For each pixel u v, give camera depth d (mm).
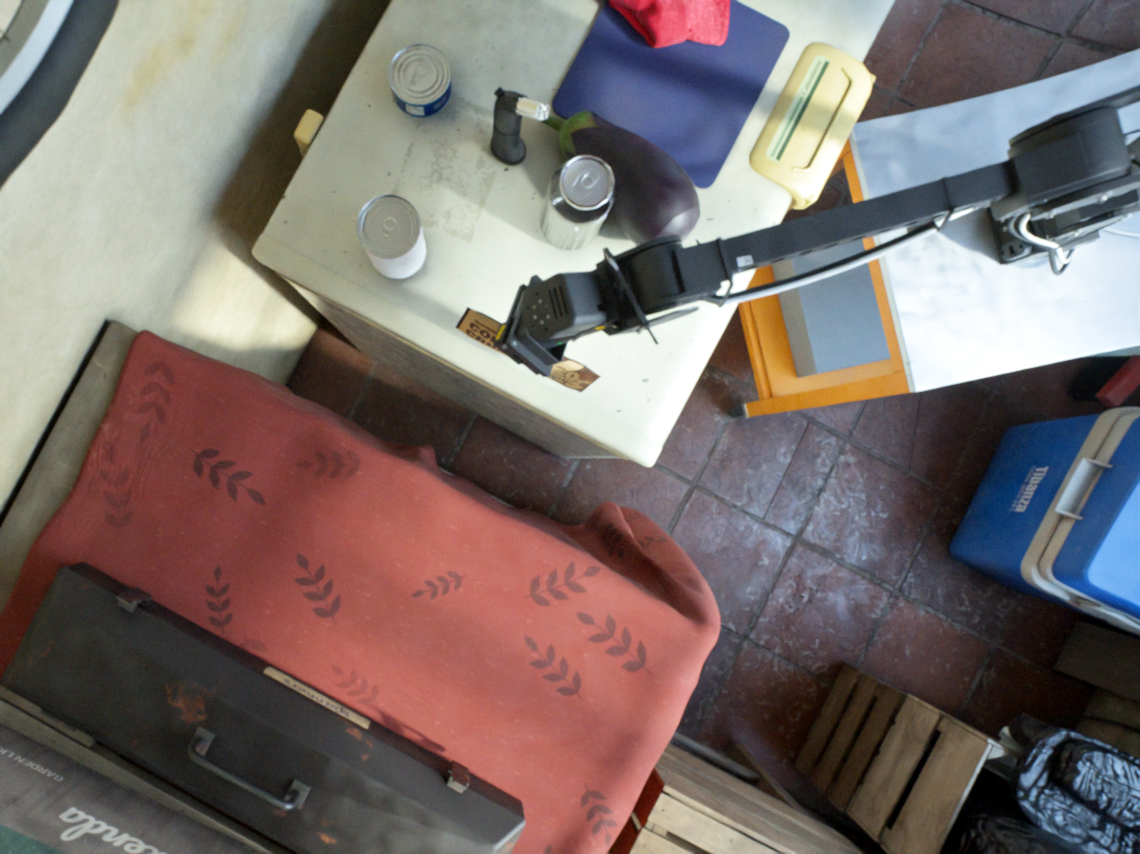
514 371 1017
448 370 1175
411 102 997
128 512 968
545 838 946
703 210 1029
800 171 1025
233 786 862
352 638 960
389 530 964
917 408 1916
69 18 541
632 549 1214
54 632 871
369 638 960
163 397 975
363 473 962
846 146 1182
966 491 1906
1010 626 1890
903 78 1960
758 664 1887
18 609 960
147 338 975
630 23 1030
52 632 871
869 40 1052
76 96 737
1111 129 678
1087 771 1303
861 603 1894
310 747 865
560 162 1031
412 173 1032
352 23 1247
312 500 968
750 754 1810
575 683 956
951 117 1157
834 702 1840
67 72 548
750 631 1893
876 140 1155
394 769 883
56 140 742
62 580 900
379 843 859
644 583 1140
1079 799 1308
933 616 1892
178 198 1013
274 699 891
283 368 1839
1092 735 1844
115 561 965
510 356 858
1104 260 1145
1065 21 1962
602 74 1033
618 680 954
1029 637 1888
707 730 1879
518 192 1030
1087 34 1960
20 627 959
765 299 1710
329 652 959
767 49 1034
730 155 1032
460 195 1030
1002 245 1136
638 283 721
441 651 959
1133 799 1298
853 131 1156
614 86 1032
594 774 946
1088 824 1330
